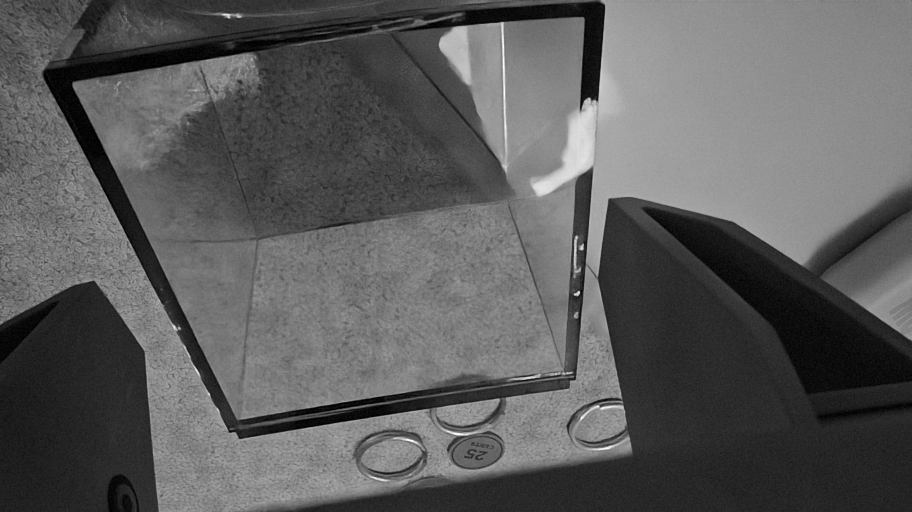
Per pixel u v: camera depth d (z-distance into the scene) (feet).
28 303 0.595
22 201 0.512
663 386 0.233
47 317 0.219
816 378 0.235
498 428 0.893
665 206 0.243
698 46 0.517
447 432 0.863
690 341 0.201
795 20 0.506
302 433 0.834
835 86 0.560
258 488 0.911
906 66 0.550
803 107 0.575
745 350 0.165
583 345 0.789
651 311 0.232
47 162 0.491
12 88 0.442
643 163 0.609
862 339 0.208
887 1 0.501
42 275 0.574
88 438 0.228
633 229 0.233
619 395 0.876
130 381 0.269
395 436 0.855
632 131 0.579
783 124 0.588
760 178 0.638
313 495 0.947
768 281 0.223
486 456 0.927
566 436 0.932
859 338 0.208
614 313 0.280
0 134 0.466
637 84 0.540
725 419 0.185
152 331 0.657
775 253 0.218
